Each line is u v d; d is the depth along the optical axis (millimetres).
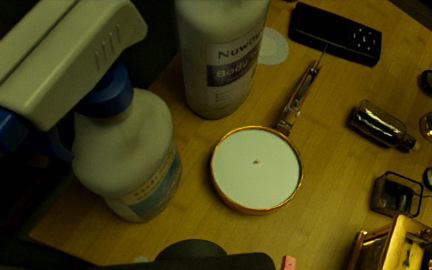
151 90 412
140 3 656
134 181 266
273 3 504
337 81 514
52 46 151
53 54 151
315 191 460
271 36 489
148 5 652
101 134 224
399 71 564
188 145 413
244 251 409
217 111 411
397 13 592
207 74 339
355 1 563
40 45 150
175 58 432
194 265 65
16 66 143
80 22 159
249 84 418
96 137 225
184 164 406
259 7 304
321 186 465
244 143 415
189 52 317
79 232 353
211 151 422
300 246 435
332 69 516
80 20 159
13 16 875
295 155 436
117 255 361
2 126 139
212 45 301
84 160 238
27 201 839
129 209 322
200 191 406
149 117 250
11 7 840
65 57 152
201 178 410
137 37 198
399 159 523
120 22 176
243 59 346
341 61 525
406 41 585
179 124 415
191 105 410
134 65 868
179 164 364
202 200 405
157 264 64
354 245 458
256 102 458
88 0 163
